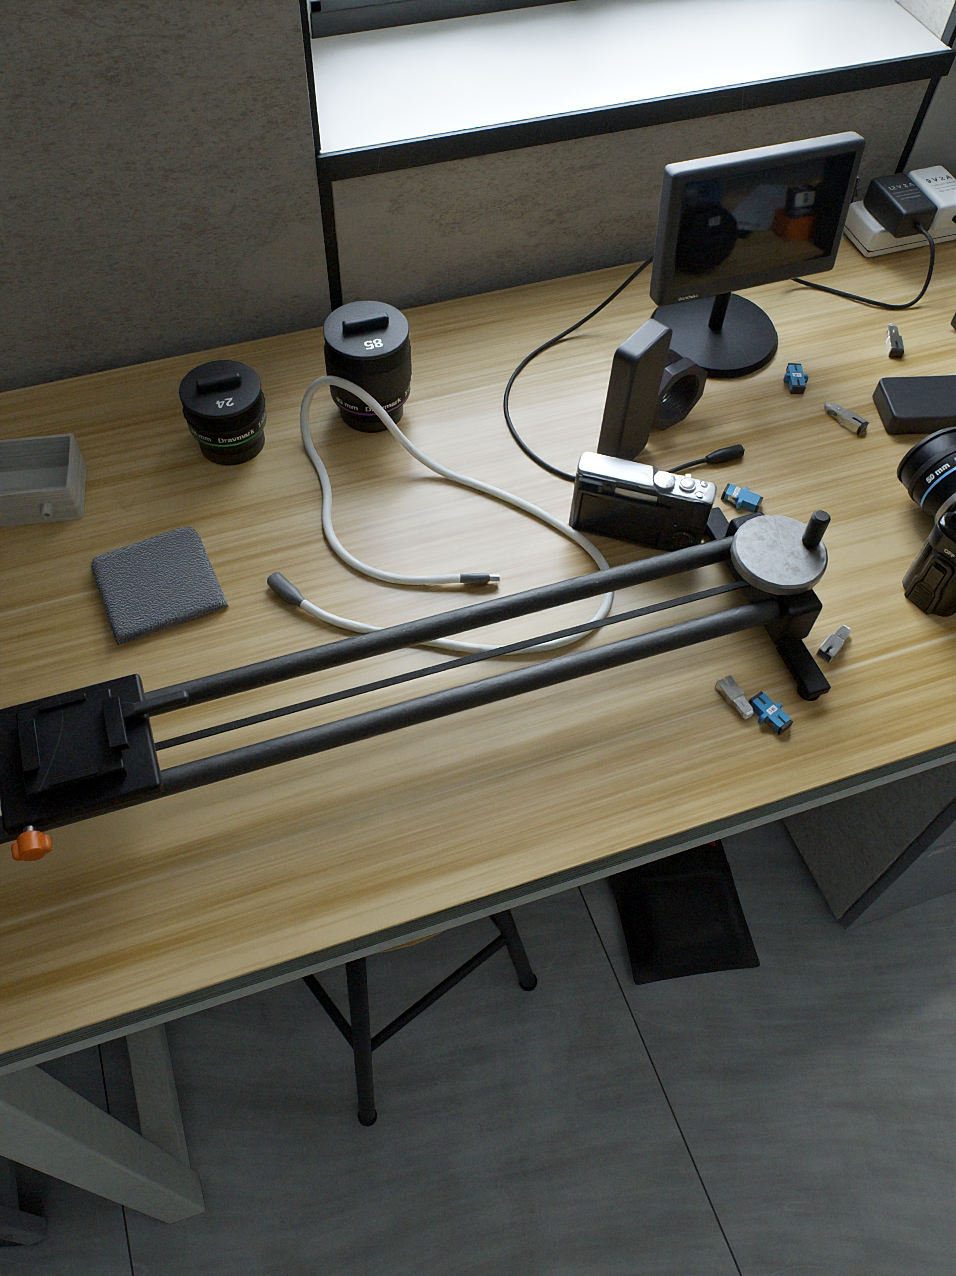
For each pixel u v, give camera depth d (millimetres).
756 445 947
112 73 788
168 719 775
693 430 955
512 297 1054
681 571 808
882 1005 1556
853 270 1093
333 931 689
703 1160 1433
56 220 865
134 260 918
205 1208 1386
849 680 808
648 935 1557
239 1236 1369
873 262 1101
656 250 900
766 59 999
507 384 979
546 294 1058
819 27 1037
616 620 785
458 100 944
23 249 876
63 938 682
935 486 846
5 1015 654
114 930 686
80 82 785
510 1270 1355
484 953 1362
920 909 1640
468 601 842
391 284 1030
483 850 723
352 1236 1372
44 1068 1479
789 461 937
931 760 797
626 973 1574
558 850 725
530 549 873
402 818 735
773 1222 1393
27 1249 1354
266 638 817
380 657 810
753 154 857
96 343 972
